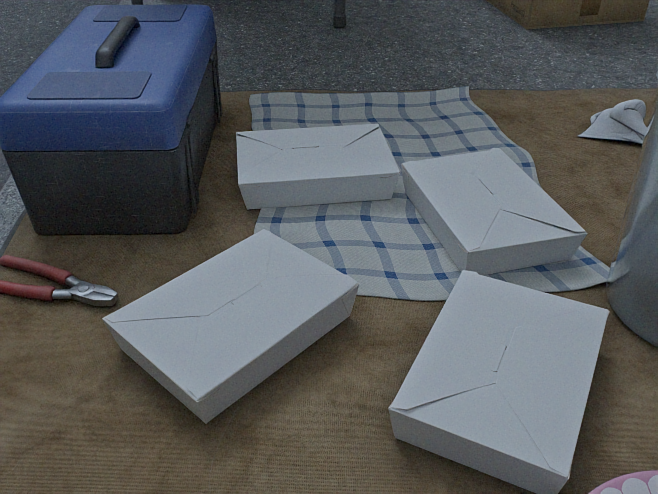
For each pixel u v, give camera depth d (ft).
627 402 2.059
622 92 3.992
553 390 1.889
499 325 2.099
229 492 1.804
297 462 1.880
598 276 2.544
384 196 2.987
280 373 2.154
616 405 2.050
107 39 2.824
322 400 2.064
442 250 2.683
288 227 2.825
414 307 2.418
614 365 2.185
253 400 2.062
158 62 2.778
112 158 2.547
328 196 2.944
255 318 2.124
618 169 3.241
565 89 4.036
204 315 2.135
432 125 3.617
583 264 2.613
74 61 2.786
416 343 2.267
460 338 2.054
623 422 1.997
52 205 2.680
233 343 2.037
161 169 2.582
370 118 3.691
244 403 2.053
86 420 2.000
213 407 1.963
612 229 2.822
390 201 2.995
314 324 2.190
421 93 3.971
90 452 1.907
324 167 2.923
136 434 1.959
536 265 2.606
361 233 2.791
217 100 3.528
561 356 1.996
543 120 3.686
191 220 2.878
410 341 2.275
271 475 1.847
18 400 2.064
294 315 2.141
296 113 3.747
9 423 1.991
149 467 1.867
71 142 2.505
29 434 1.958
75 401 2.060
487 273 2.557
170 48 2.914
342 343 2.268
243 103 3.868
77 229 2.758
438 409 1.831
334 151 3.029
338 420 2.002
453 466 1.869
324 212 2.921
